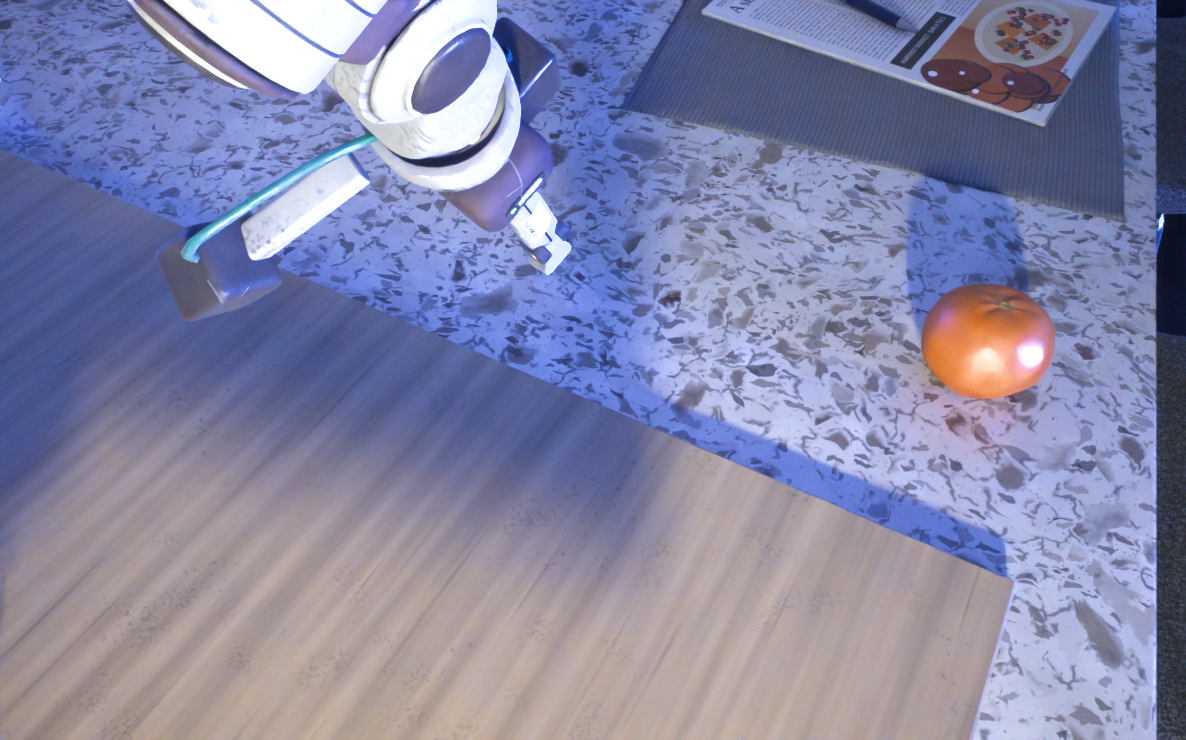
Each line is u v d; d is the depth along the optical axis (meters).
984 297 0.500
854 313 0.565
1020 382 0.493
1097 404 0.521
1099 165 0.668
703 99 0.712
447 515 0.449
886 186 0.648
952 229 0.619
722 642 0.410
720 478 0.467
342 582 0.425
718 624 0.415
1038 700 0.408
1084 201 0.640
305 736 0.379
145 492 0.454
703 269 0.587
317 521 0.445
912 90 0.727
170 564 0.429
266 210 0.293
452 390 0.501
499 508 0.453
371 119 0.227
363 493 0.457
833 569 0.435
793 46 0.767
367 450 0.474
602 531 0.446
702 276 0.583
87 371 0.504
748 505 0.457
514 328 0.550
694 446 0.480
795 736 0.383
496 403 0.496
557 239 0.382
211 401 0.492
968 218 0.627
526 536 0.443
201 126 0.676
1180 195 1.079
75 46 0.743
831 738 0.383
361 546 0.437
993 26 0.787
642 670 0.400
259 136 0.669
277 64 0.174
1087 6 0.809
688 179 0.648
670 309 0.563
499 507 0.453
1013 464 0.493
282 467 0.466
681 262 0.591
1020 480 0.486
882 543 0.445
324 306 0.541
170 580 0.423
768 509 0.456
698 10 0.803
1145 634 0.430
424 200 0.626
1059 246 0.610
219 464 0.466
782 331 0.553
